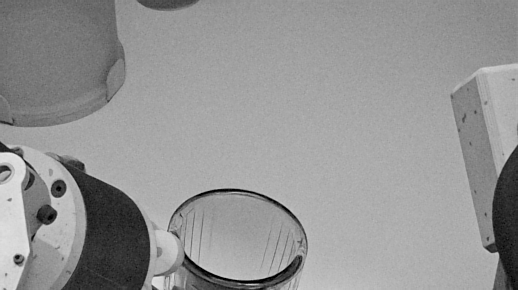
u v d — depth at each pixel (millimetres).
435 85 911
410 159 851
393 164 847
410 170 843
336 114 885
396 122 880
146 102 892
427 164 848
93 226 387
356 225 804
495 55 938
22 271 305
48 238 380
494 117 240
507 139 240
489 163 242
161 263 425
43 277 378
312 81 912
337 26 963
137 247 413
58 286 379
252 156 851
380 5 984
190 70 920
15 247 308
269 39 949
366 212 813
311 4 984
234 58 931
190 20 966
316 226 803
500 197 230
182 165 844
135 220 417
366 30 959
